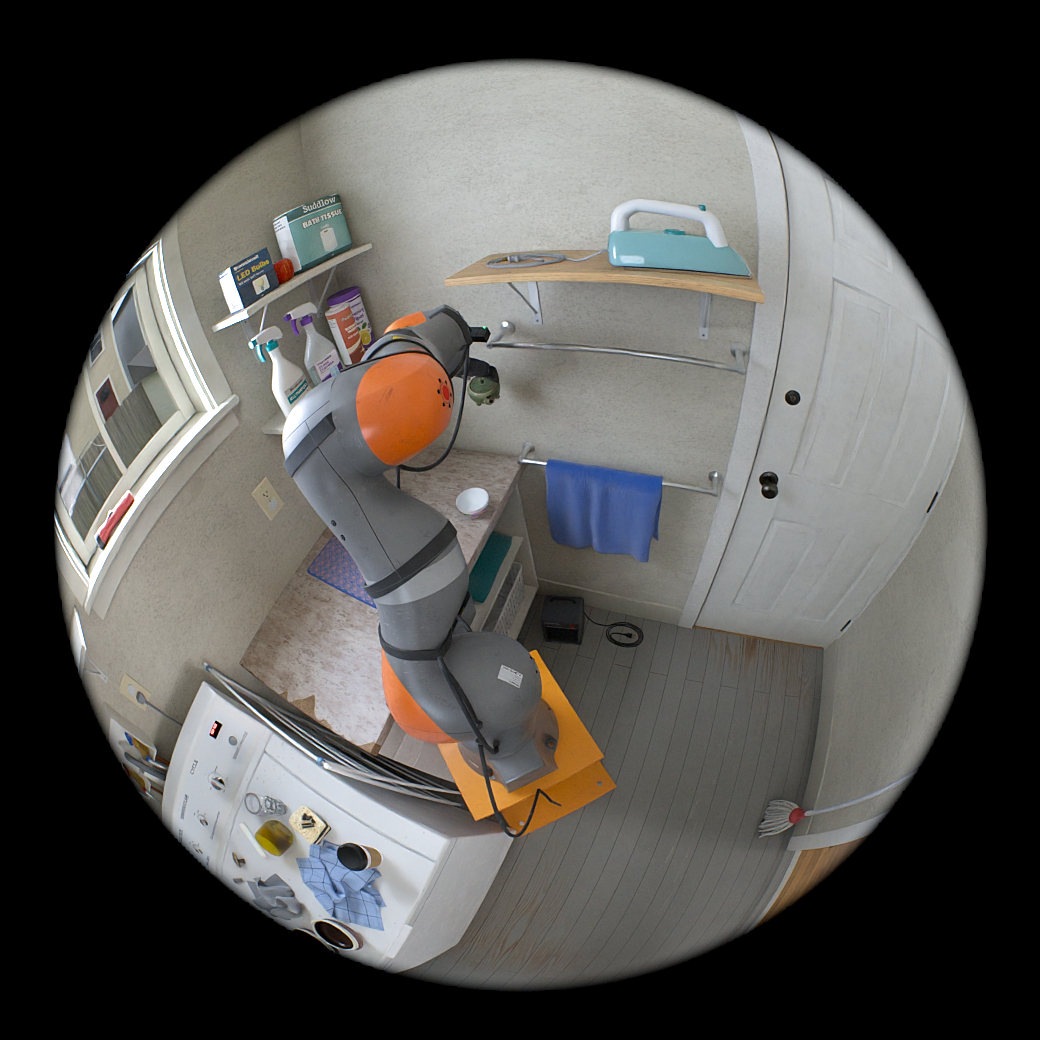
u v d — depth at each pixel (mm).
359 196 784
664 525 1374
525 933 941
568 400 1141
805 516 1085
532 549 1780
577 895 1061
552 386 1123
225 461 862
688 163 513
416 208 797
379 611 510
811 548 1163
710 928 755
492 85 437
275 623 1051
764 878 876
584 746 836
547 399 1165
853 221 381
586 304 894
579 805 1333
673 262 589
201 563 830
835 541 1092
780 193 454
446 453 713
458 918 814
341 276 1026
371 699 874
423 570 475
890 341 562
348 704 869
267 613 1077
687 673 1641
